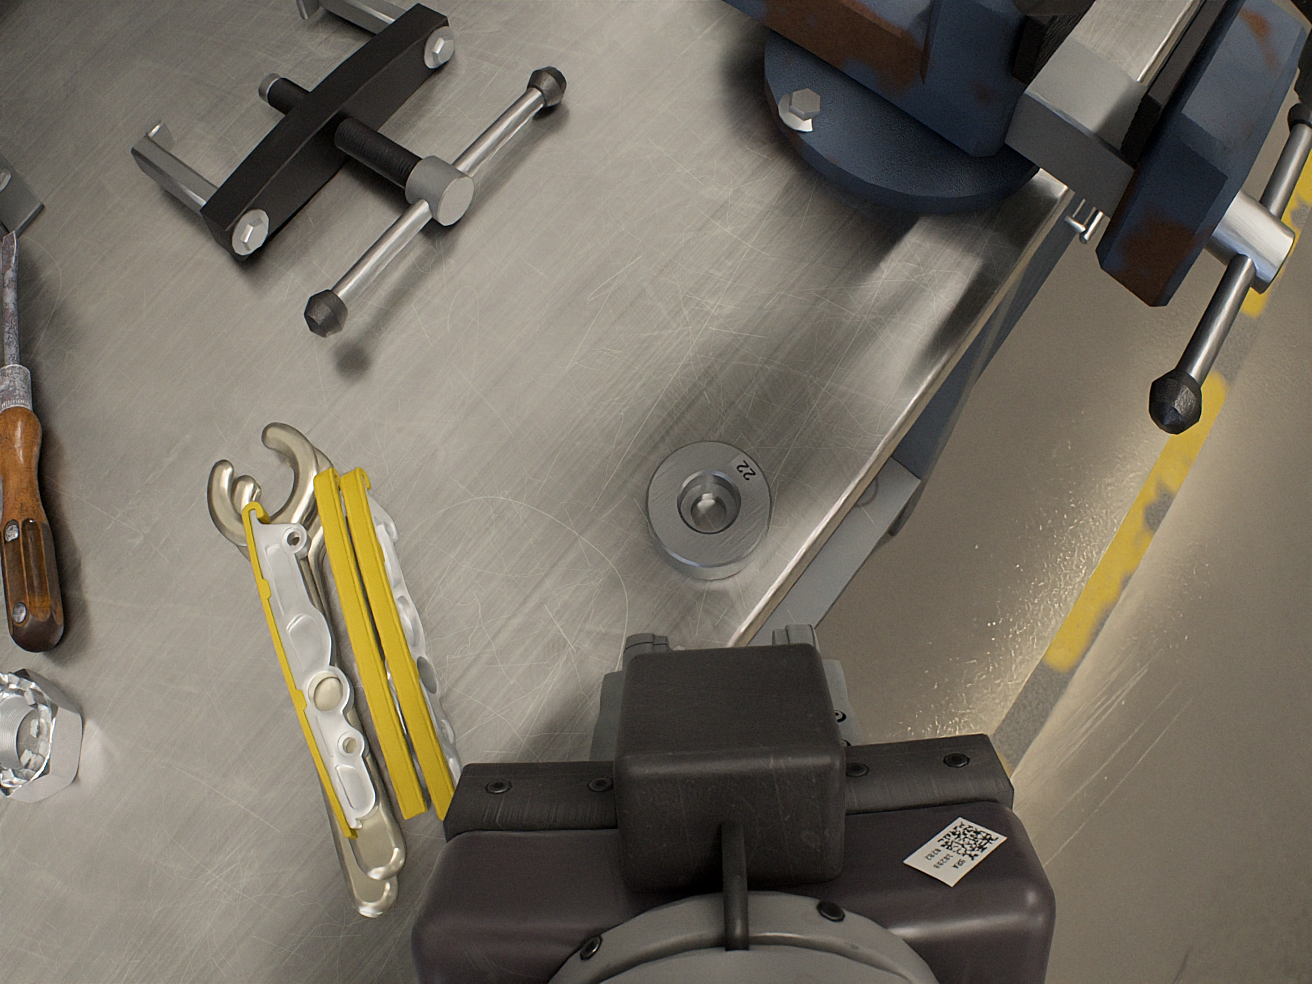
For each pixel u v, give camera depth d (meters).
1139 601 1.288
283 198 0.453
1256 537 1.306
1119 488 1.345
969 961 0.131
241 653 0.396
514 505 0.412
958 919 0.131
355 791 0.358
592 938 0.131
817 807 0.136
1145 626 1.275
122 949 0.354
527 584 0.401
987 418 1.391
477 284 0.449
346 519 0.396
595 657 0.389
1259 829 1.165
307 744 0.382
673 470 0.396
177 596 0.406
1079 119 0.387
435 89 0.492
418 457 0.422
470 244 0.457
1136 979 1.115
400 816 0.372
